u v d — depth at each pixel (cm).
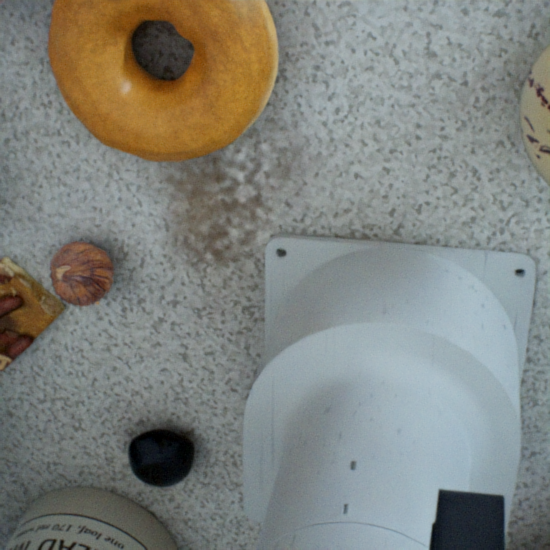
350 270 46.8
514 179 46.0
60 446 58.5
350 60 44.9
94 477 59.1
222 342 53.0
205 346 53.3
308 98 46.0
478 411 43.0
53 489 60.2
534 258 47.6
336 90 45.6
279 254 49.6
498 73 43.9
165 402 55.5
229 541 59.5
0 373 56.8
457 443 41.0
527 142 38.5
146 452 54.6
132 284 52.4
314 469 37.8
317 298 45.7
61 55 43.4
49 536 55.6
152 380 55.0
